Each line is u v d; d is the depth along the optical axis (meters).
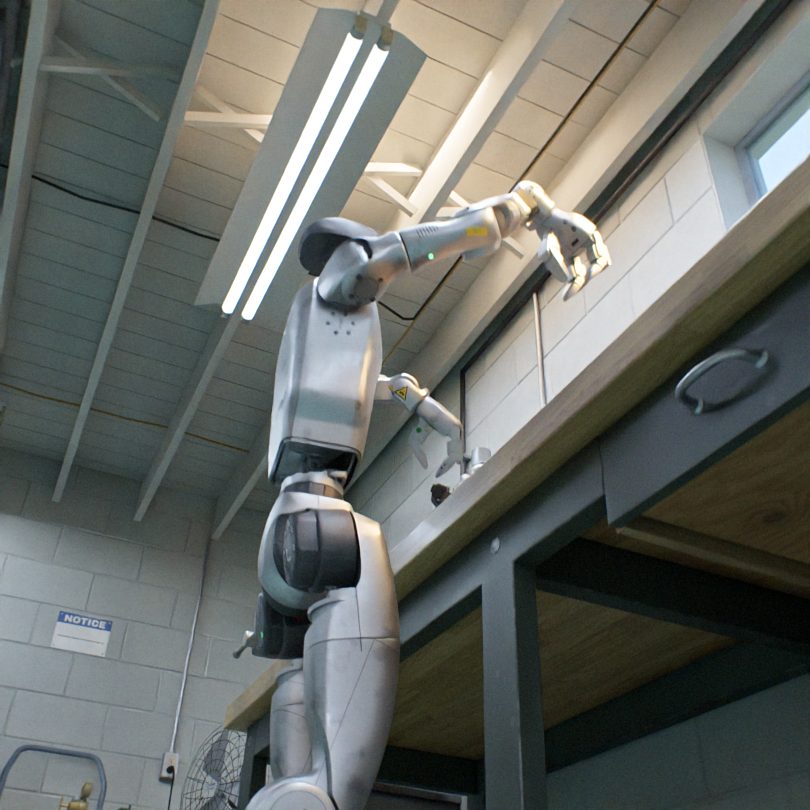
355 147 2.599
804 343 0.868
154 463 4.411
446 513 1.406
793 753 1.596
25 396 4.164
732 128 2.413
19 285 3.550
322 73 2.426
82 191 3.142
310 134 2.519
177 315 3.654
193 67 2.461
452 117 2.829
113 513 4.585
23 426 4.369
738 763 1.704
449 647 1.788
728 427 0.934
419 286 3.455
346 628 0.969
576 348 2.726
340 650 0.957
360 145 2.586
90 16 2.603
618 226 2.707
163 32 2.634
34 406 4.226
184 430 3.919
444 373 3.514
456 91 2.752
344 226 1.468
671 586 1.415
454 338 3.438
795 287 0.901
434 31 2.595
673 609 1.391
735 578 1.484
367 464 4.080
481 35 2.598
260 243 2.869
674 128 2.506
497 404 3.130
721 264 0.940
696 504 1.064
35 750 3.828
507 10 2.533
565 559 1.352
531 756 1.126
